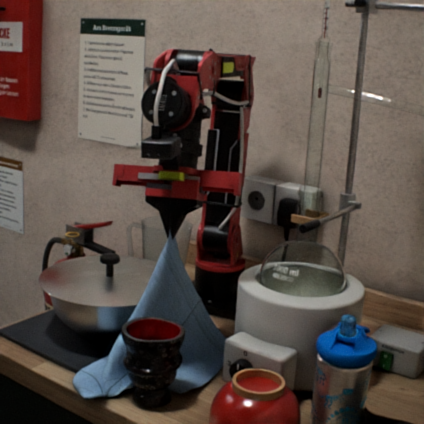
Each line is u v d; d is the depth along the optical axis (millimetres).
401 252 1243
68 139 1708
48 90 1720
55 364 1022
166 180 984
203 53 960
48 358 1032
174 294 986
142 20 1496
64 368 1012
